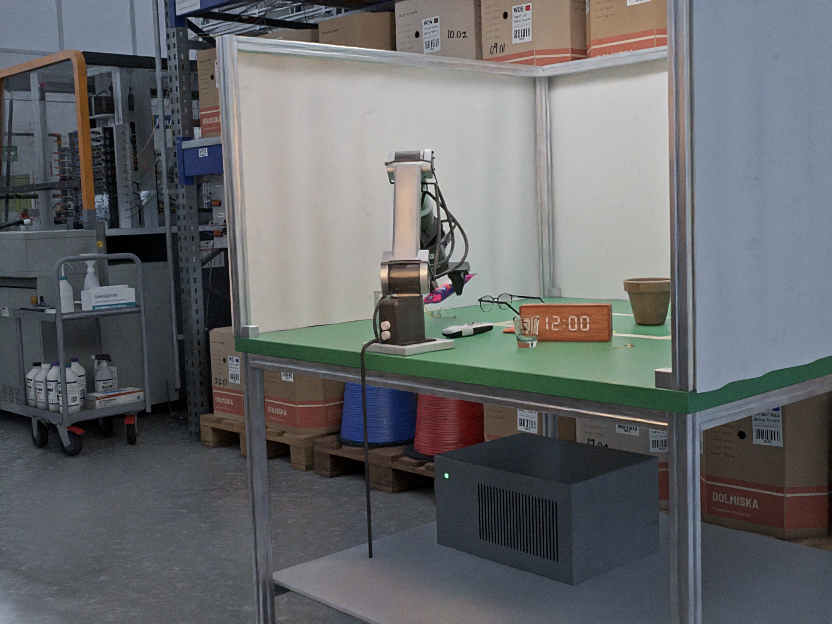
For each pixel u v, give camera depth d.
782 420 2.793
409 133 2.710
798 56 1.629
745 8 1.516
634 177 2.841
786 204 1.630
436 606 2.209
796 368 1.695
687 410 1.489
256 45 2.341
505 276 2.991
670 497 1.536
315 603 2.862
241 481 4.203
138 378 5.502
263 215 2.418
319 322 2.544
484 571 2.410
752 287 1.565
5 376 5.492
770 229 1.612
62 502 3.988
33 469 4.539
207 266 5.758
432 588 2.314
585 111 2.936
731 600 2.182
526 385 1.715
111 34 13.279
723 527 2.666
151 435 5.158
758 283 1.576
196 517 3.723
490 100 2.907
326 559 2.533
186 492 4.066
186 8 4.727
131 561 3.271
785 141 1.617
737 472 2.899
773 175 1.607
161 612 2.839
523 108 3.005
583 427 3.278
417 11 3.729
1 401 5.563
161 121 4.904
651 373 1.655
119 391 4.933
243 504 3.868
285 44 2.386
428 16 3.692
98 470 4.477
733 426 2.895
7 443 5.096
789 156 1.626
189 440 5.010
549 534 2.333
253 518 2.397
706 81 1.450
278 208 2.445
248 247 2.388
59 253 5.168
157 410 5.822
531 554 2.381
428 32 3.699
